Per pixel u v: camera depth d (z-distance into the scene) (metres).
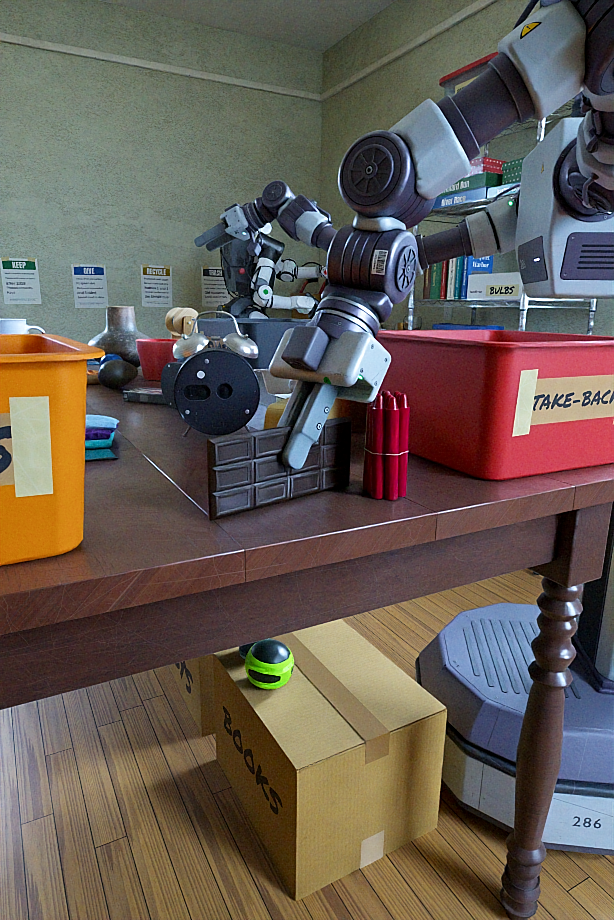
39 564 0.424
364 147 0.534
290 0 3.574
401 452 0.570
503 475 0.637
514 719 1.034
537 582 2.098
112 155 3.824
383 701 1.052
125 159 3.865
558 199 0.886
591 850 1.006
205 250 4.244
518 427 0.622
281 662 1.052
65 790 1.173
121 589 0.416
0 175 3.562
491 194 2.491
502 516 0.585
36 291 3.794
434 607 1.915
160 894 0.967
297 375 0.559
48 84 3.571
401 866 1.022
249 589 0.553
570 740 0.991
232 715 1.134
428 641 1.719
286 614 0.580
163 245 4.100
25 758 1.254
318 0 3.570
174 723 1.368
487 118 0.511
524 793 0.865
